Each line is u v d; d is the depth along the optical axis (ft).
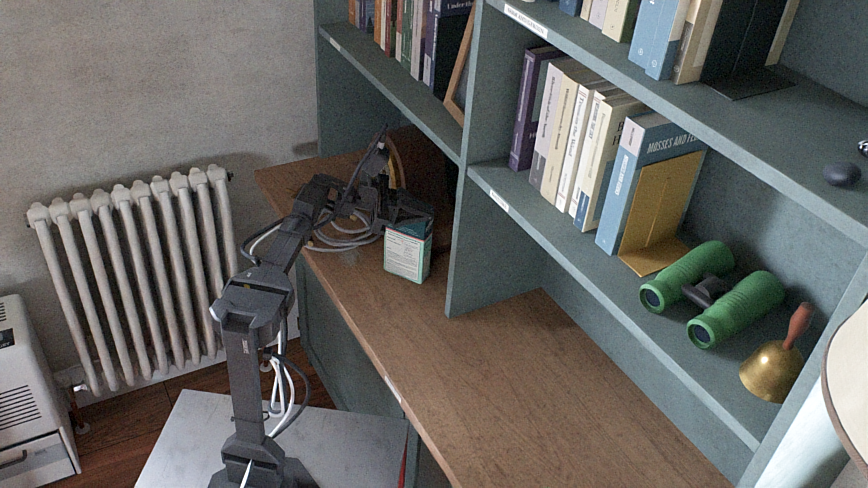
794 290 3.164
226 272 6.517
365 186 4.265
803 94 2.708
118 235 6.107
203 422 4.683
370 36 5.235
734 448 3.740
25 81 5.044
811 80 2.816
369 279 4.913
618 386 4.312
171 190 5.677
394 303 4.746
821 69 2.783
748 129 2.452
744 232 3.325
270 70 5.936
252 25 5.640
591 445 3.964
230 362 3.512
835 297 2.992
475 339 4.539
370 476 4.456
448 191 5.797
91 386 6.199
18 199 5.500
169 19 5.298
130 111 5.549
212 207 6.213
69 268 6.053
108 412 6.855
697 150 3.263
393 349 4.426
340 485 4.393
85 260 6.085
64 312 5.670
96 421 6.765
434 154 5.108
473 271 4.509
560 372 4.369
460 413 4.078
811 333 3.084
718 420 3.792
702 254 3.183
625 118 3.208
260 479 3.983
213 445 4.551
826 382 1.837
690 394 3.931
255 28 5.666
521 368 4.374
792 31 2.848
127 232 5.538
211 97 5.815
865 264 2.055
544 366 4.399
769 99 2.651
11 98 5.061
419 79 4.706
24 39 4.886
